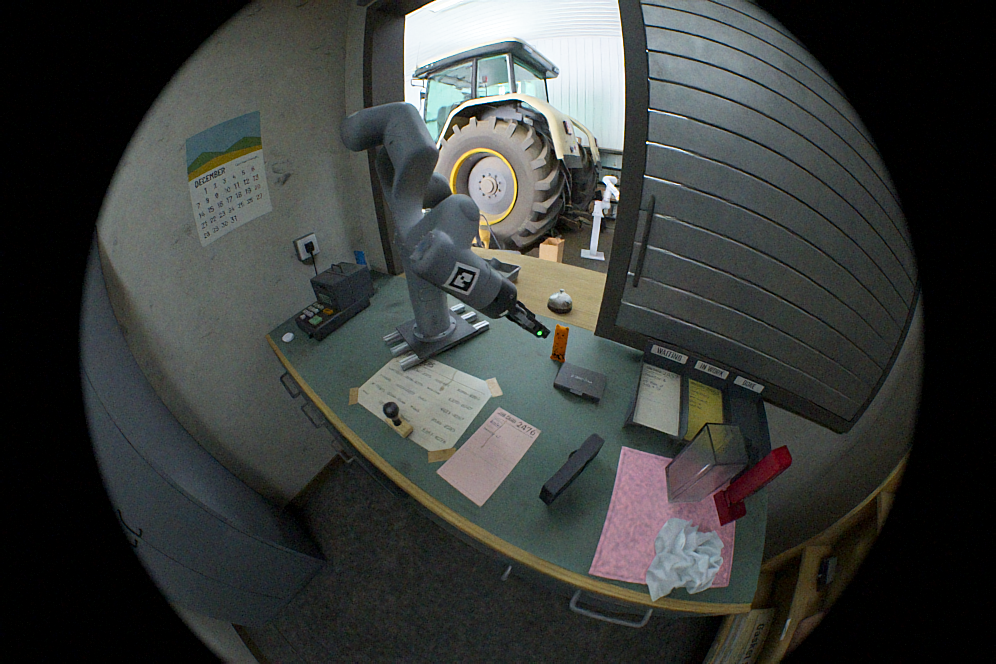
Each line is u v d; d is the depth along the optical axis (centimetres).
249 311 69.2
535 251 362.5
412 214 42.0
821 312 28.6
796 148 16.1
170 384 37.9
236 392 68.7
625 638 54.4
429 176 40.9
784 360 40.8
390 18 37.7
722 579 19.9
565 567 29.4
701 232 41.9
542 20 275.8
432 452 46.2
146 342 26.0
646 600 22.2
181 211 29.0
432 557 95.6
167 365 36.5
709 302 48.7
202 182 32.2
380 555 92.7
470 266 36.2
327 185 80.8
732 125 24.1
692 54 17.9
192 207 32.8
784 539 43.0
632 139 38.6
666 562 25.4
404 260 55.9
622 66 354.4
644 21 17.0
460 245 34.9
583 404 54.8
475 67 246.7
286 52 26.3
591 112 487.3
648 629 55.0
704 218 39.9
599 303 88.0
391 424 48.9
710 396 49.4
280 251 74.3
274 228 68.3
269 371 83.0
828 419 32.9
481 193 352.4
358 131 30.2
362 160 81.1
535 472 43.1
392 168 46.2
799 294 31.9
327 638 45.4
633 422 46.7
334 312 77.6
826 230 19.9
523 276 104.8
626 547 30.2
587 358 66.2
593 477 41.5
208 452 53.9
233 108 26.2
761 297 39.5
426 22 259.1
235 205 49.3
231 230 51.9
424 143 33.8
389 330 77.4
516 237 340.0
